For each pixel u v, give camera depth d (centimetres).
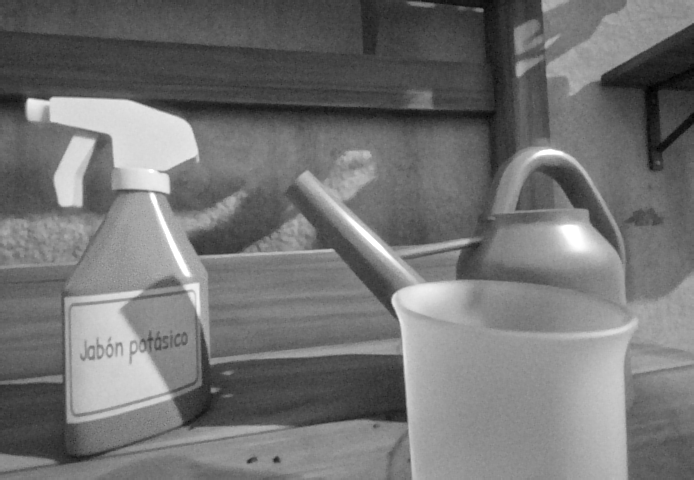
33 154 33.8
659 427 16.7
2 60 31.1
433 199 42.4
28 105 16.7
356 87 37.8
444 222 42.5
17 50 31.4
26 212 33.5
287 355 29.7
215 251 37.0
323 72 37.1
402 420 18.5
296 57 36.6
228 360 29.1
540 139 38.0
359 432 17.6
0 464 16.2
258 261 31.4
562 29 47.2
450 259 35.3
